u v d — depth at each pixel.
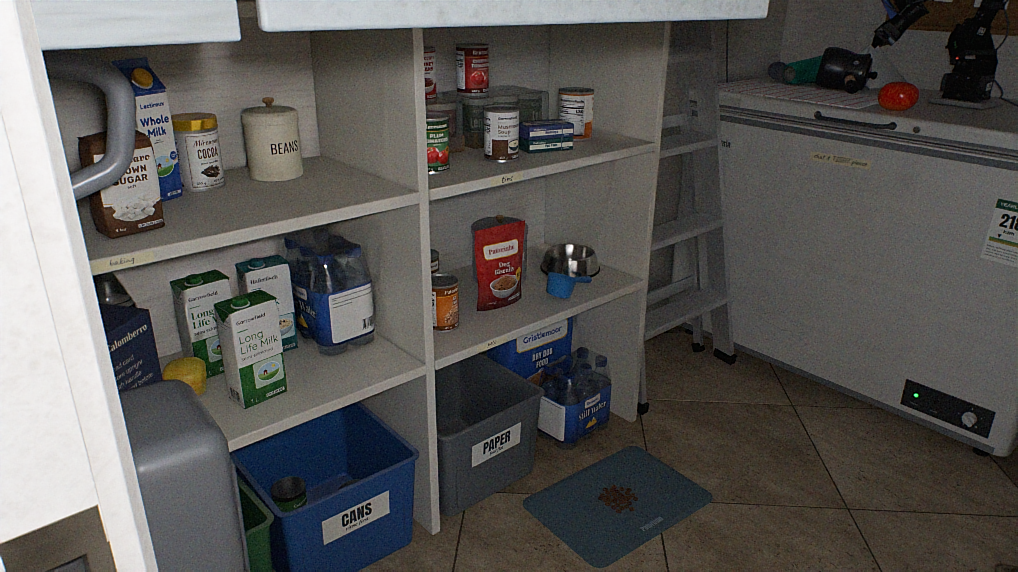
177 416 0.913
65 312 0.246
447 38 1.741
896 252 1.943
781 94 2.160
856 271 2.037
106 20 0.313
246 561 0.981
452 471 1.653
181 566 0.903
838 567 1.583
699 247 2.415
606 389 1.992
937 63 2.356
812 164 2.056
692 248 2.358
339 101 1.488
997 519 1.731
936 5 2.310
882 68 2.322
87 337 0.254
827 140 2.008
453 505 1.697
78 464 0.258
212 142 1.322
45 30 0.300
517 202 2.054
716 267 2.333
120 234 1.094
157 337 1.488
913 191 1.874
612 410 2.129
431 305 1.452
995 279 1.782
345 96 1.465
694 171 2.357
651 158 1.798
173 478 0.861
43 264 0.238
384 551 1.583
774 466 1.908
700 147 2.146
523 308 1.741
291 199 1.293
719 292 2.352
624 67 1.791
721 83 2.354
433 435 1.564
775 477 1.866
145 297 1.449
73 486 0.259
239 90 1.453
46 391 0.244
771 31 2.655
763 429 2.063
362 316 1.526
